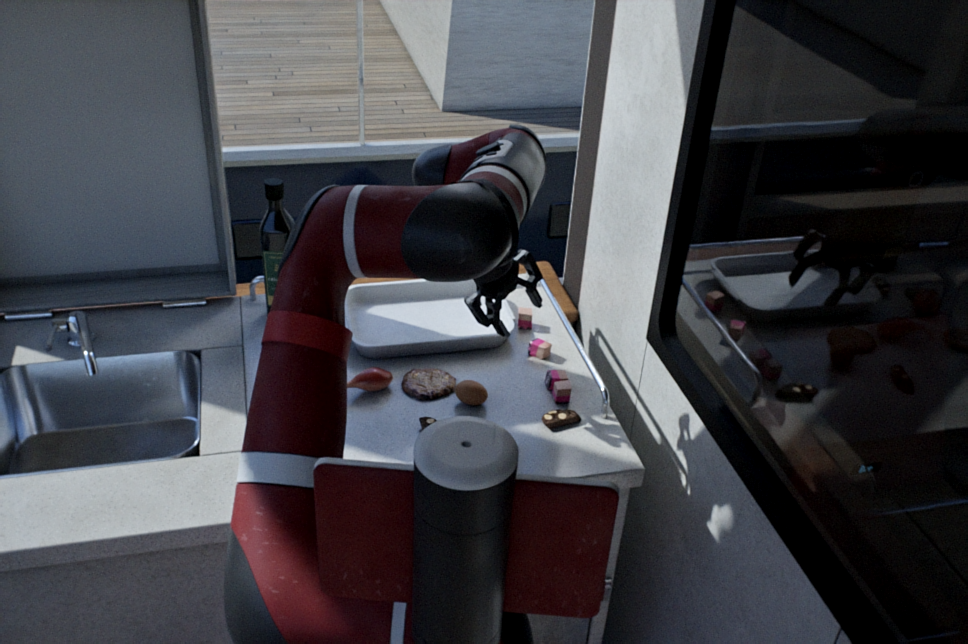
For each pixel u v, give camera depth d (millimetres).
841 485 1511
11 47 1589
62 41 1602
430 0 4223
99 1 1580
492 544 754
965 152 4309
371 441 1547
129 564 1401
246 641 920
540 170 1259
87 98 1666
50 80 1634
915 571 1364
